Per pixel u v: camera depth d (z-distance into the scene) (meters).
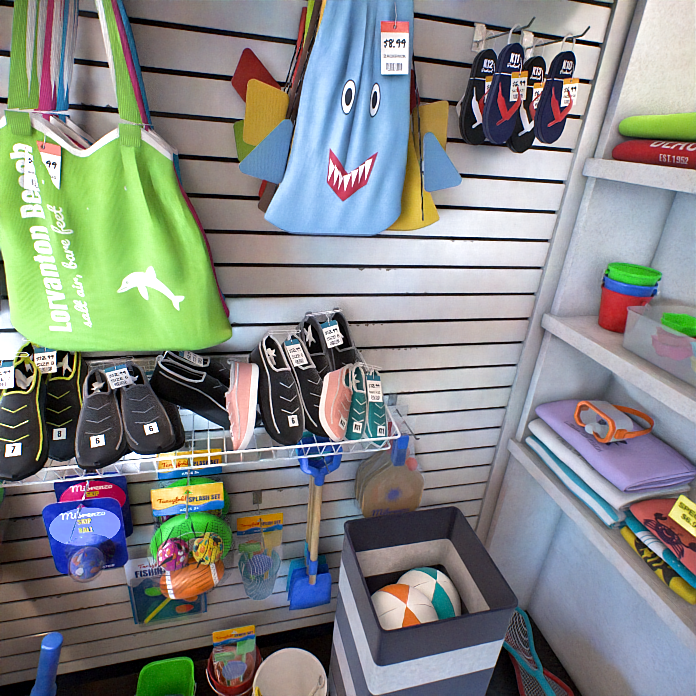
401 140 0.816
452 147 1.135
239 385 0.977
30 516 1.284
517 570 1.867
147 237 0.766
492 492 1.685
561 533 1.786
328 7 0.709
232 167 1.031
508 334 1.417
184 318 0.838
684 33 1.113
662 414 1.365
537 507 1.730
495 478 1.658
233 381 0.978
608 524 1.229
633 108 1.161
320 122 0.764
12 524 1.266
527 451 1.521
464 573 1.434
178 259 0.799
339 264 1.202
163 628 1.579
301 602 1.550
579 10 1.076
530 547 1.824
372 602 1.150
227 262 1.115
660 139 1.216
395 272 1.236
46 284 0.763
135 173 0.729
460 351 1.399
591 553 1.646
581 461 1.324
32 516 1.285
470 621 1.154
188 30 0.920
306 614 1.727
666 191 1.288
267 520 1.374
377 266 1.231
